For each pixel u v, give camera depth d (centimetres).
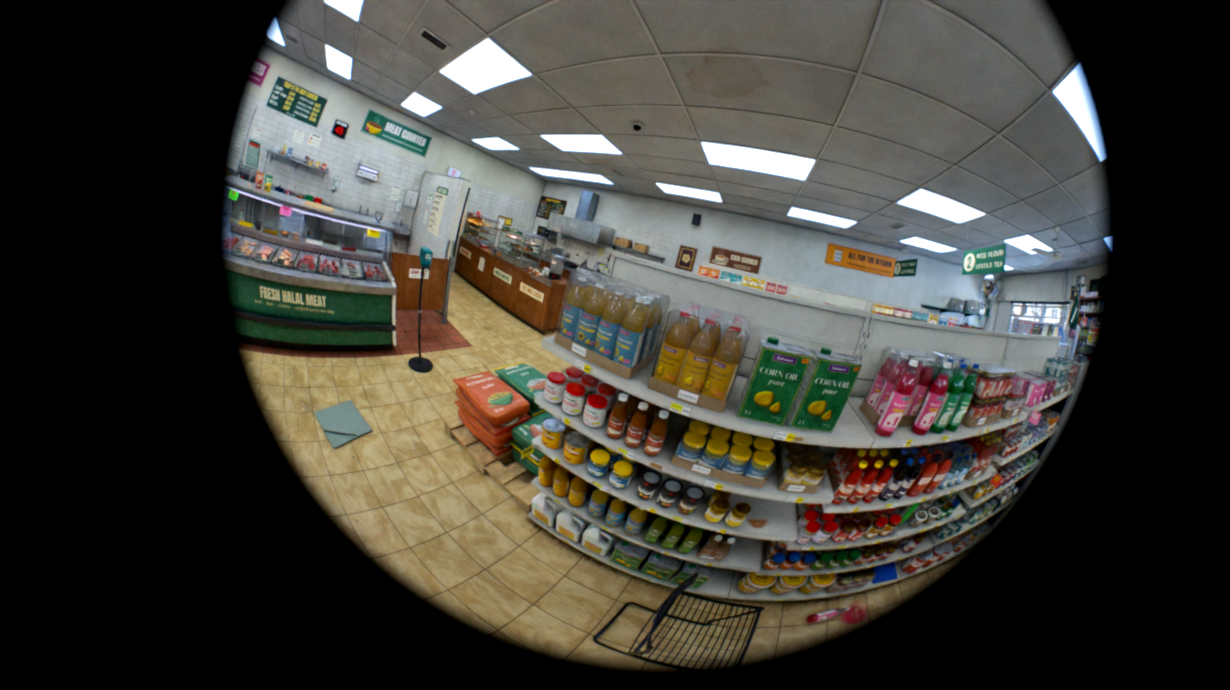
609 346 78.6
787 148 216.1
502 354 263.1
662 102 200.0
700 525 51.7
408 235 340.4
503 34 126.8
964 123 77.2
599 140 317.8
